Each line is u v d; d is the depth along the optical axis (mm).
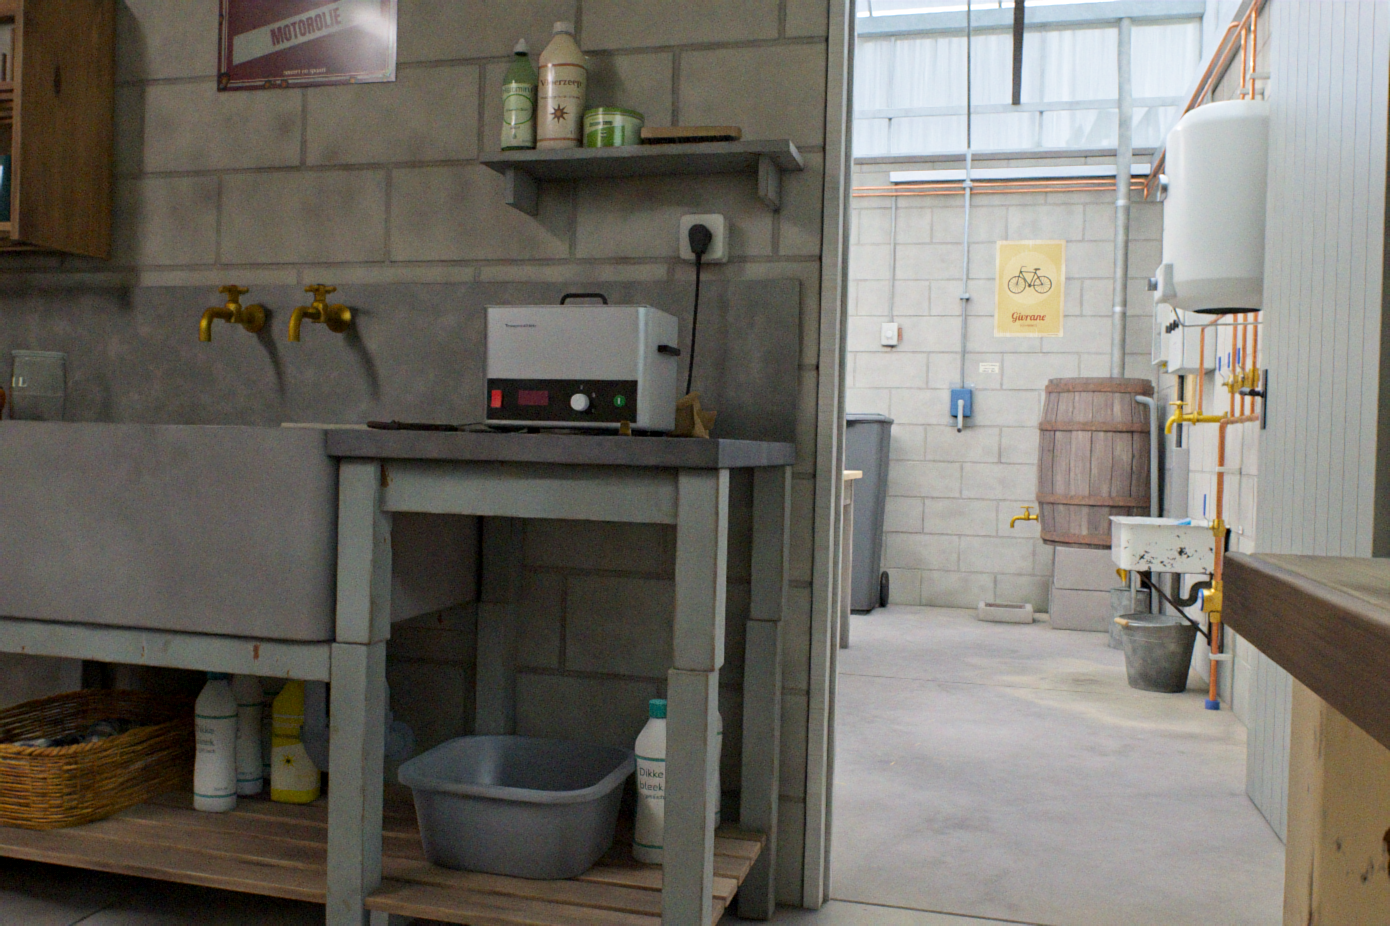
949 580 6381
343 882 1734
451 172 2311
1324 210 2382
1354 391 2139
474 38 2296
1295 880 591
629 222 2219
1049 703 3978
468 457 1653
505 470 1680
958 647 5079
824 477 2127
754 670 2082
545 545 2268
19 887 2130
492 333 1837
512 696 2248
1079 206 6188
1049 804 2824
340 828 1735
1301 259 2562
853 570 5960
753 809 2085
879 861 2400
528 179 2212
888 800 2822
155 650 1815
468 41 2300
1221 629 4115
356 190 2366
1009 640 5308
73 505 1834
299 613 1732
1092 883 2306
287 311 2396
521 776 2104
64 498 1838
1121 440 5591
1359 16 2174
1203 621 4531
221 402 2438
